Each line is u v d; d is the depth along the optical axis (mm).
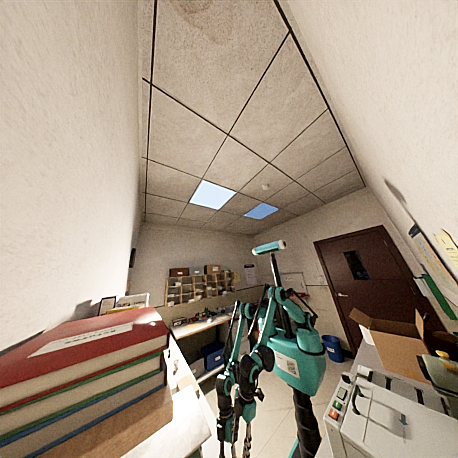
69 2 205
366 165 1107
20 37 149
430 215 469
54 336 219
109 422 128
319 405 1314
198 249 2895
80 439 115
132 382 153
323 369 764
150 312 336
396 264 1665
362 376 774
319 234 2526
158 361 176
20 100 162
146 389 160
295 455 826
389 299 1676
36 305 236
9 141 157
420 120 257
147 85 719
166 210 2101
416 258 1419
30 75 168
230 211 2377
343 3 256
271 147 1193
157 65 652
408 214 743
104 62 340
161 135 992
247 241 3957
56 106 217
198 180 1520
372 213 1920
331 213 2391
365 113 490
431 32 155
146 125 913
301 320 779
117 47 397
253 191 1848
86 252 412
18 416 110
